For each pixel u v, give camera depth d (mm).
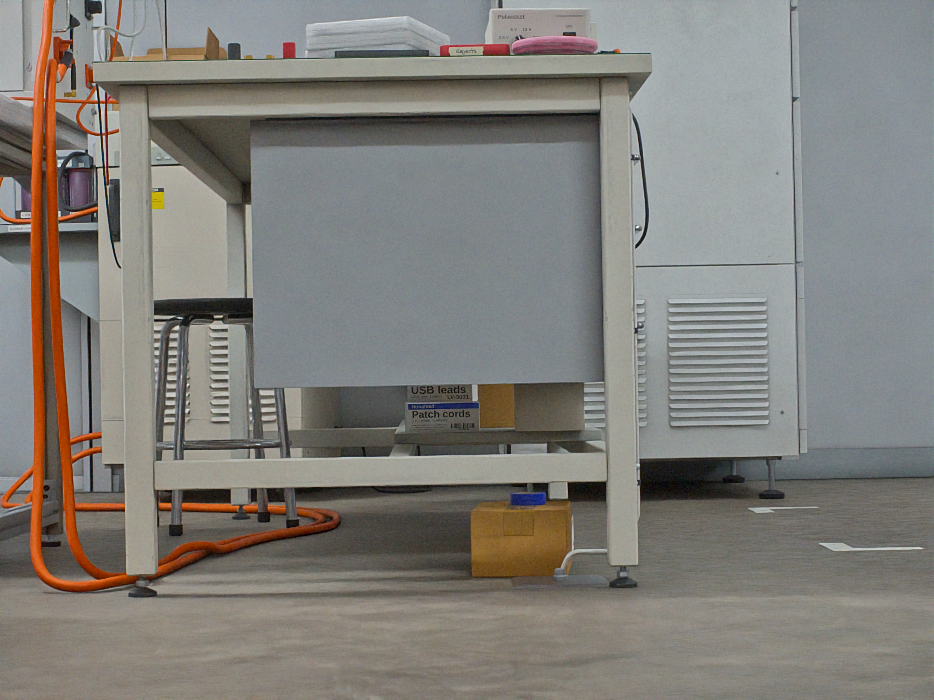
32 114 3211
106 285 4656
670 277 4448
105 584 2797
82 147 3541
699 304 4446
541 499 3000
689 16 4453
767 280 4448
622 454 2731
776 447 4444
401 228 2779
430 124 2781
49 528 3557
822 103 5213
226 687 1925
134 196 2723
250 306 3772
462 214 2781
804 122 5212
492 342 2780
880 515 3931
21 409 5204
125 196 2723
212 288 4628
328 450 4957
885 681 1886
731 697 1813
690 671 1973
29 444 5203
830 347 5206
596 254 2784
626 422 2732
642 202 4449
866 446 5204
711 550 3259
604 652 2116
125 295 2721
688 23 4453
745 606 2495
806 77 5213
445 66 2702
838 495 4549
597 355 2782
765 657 2057
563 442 3733
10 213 5209
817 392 5205
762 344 4440
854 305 5207
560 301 2782
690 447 4444
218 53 4927
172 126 3034
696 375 4444
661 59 4452
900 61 5214
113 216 4613
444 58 2702
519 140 2783
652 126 4451
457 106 2737
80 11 3465
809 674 1938
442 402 3233
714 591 2667
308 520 4083
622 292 2734
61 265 4736
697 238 4448
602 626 2329
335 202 2778
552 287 2782
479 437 3218
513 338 2780
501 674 1977
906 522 3747
